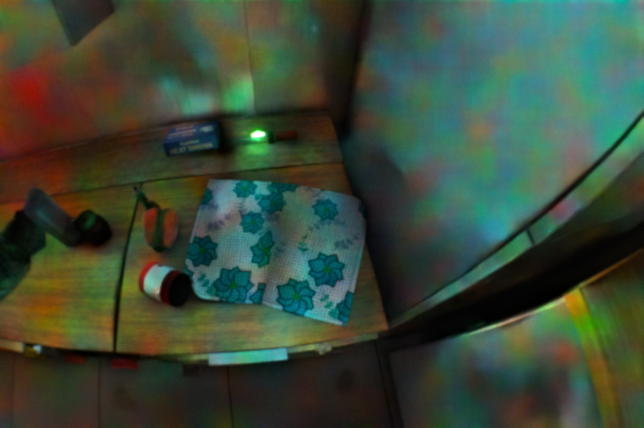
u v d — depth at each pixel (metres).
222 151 0.674
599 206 0.163
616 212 0.203
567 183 0.166
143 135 0.704
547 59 0.162
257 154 0.673
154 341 0.406
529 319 0.296
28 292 0.411
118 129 0.699
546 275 0.532
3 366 0.684
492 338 0.371
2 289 0.395
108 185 0.595
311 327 0.446
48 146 0.663
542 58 0.166
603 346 0.172
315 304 0.468
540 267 0.358
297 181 0.629
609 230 0.290
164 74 0.598
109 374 0.806
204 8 0.487
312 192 0.610
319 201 0.597
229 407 0.808
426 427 0.576
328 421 0.803
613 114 0.117
